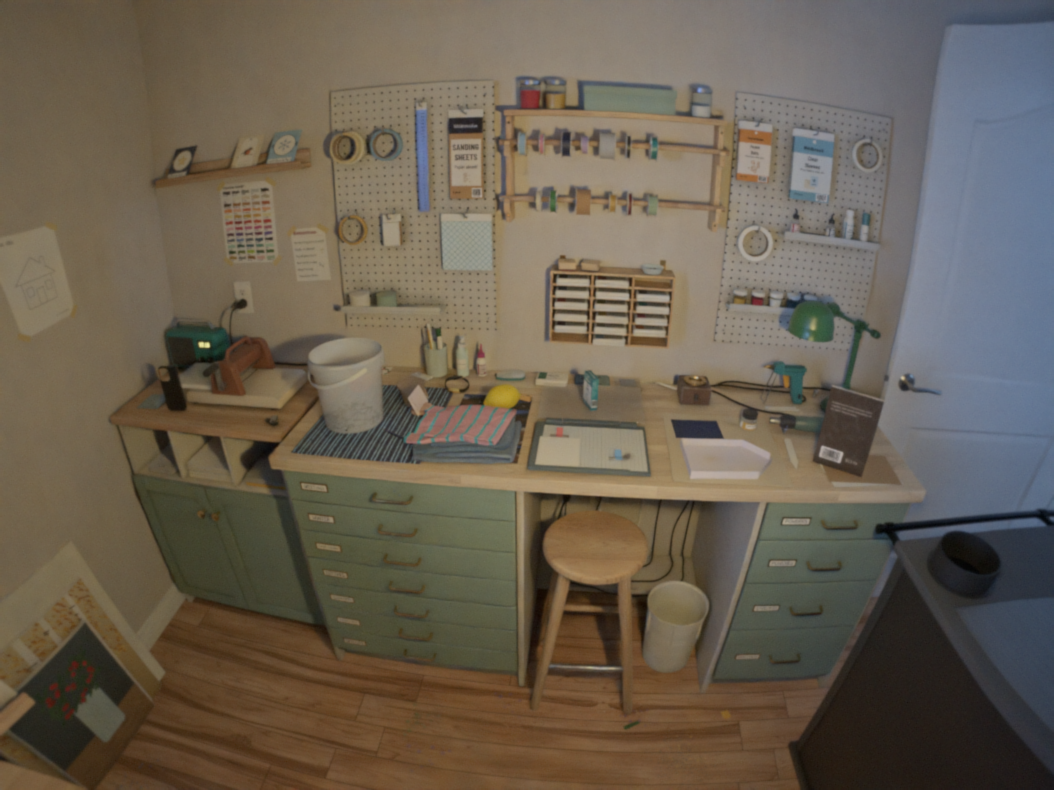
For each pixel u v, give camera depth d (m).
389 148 1.602
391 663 1.827
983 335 1.499
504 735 1.588
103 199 1.476
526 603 1.671
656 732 1.584
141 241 1.700
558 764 1.493
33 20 1.176
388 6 1.425
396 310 1.751
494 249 1.713
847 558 1.385
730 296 1.697
